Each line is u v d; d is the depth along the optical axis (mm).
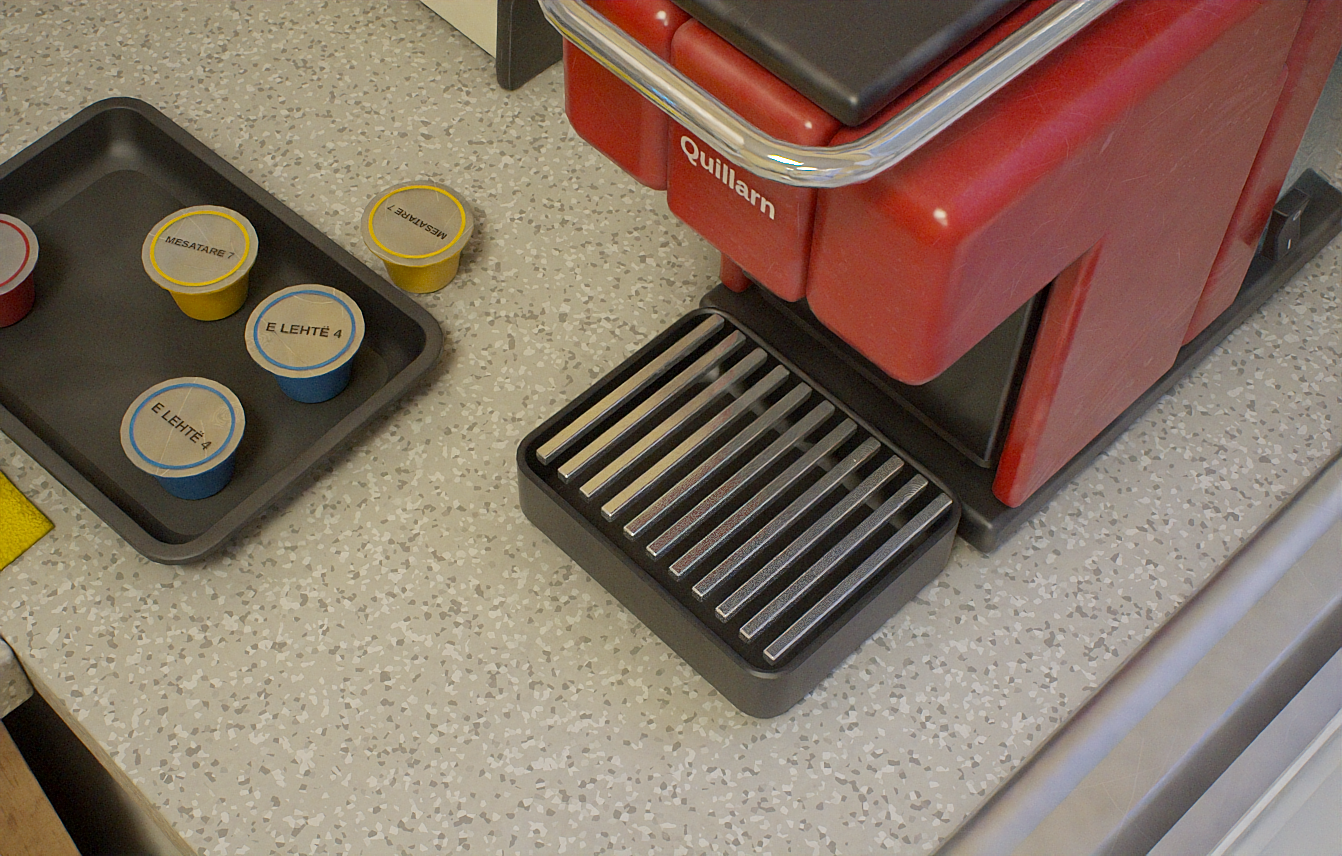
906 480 645
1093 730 614
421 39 796
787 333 679
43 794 744
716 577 608
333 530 659
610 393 649
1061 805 601
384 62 788
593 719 619
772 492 626
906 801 604
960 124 460
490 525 661
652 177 529
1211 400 693
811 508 627
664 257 730
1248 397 694
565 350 704
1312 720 625
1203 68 495
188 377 659
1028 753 614
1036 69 471
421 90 779
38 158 730
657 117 509
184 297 691
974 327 491
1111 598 646
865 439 649
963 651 634
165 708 620
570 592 646
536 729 617
